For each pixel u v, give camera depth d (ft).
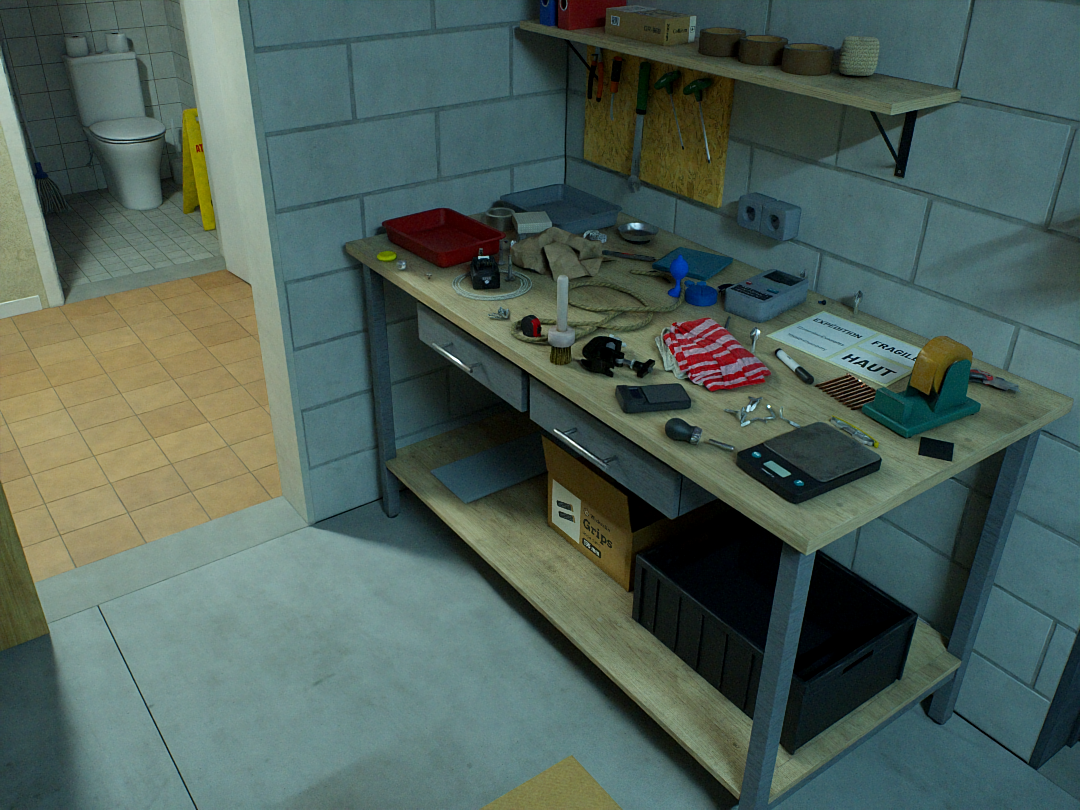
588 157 9.470
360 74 8.209
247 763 7.296
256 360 13.027
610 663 7.230
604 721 7.674
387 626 8.593
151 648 8.335
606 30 8.046
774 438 5.600
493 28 8.779
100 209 18.392
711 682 7.034
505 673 8.113
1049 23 5.699
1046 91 5.823
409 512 10.071
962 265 6.602
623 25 7.864
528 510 8.896
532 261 7.960
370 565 9.322
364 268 8.662
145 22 18.705
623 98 8.815
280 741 7.478
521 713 7.739
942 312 6.832
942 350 5.795
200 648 8.339
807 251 7.659
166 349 13.291
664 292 7.663
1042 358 6.329
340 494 9.939
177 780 7.159
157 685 7.968
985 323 6.586
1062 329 6.164
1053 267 6.097
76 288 15.098
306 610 8.765
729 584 7.989
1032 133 5.965
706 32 7.177
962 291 6.658
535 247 8.042
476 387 10.433
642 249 8.486
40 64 17.963
